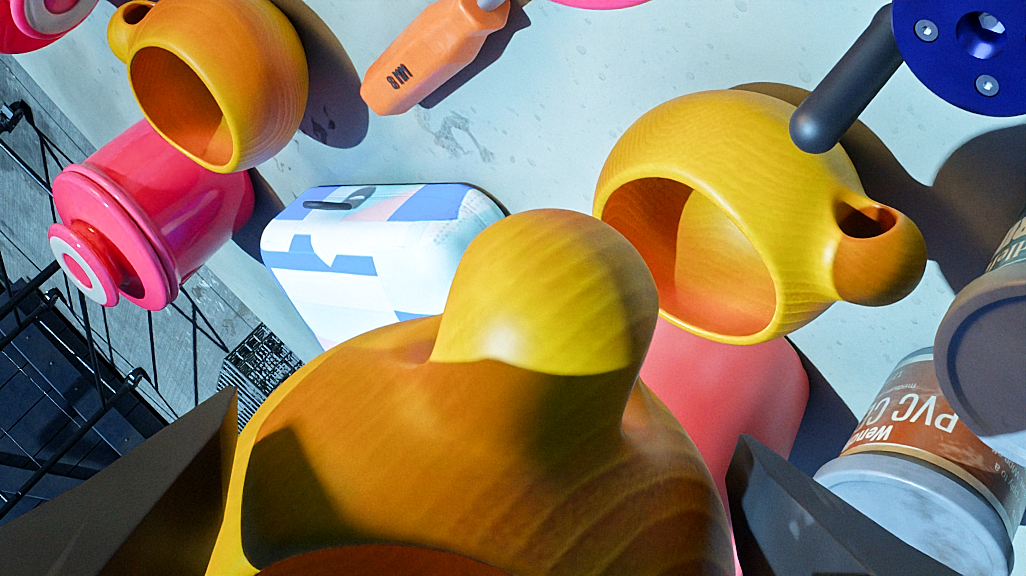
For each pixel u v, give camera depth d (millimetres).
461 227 506
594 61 437
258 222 661
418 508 145
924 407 421
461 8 415
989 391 343
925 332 450
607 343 147
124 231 551
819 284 365
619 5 289
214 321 3116
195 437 133
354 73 515
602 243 152
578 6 296
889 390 443
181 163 582
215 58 456
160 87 508
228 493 156
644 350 153
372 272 519
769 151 357
